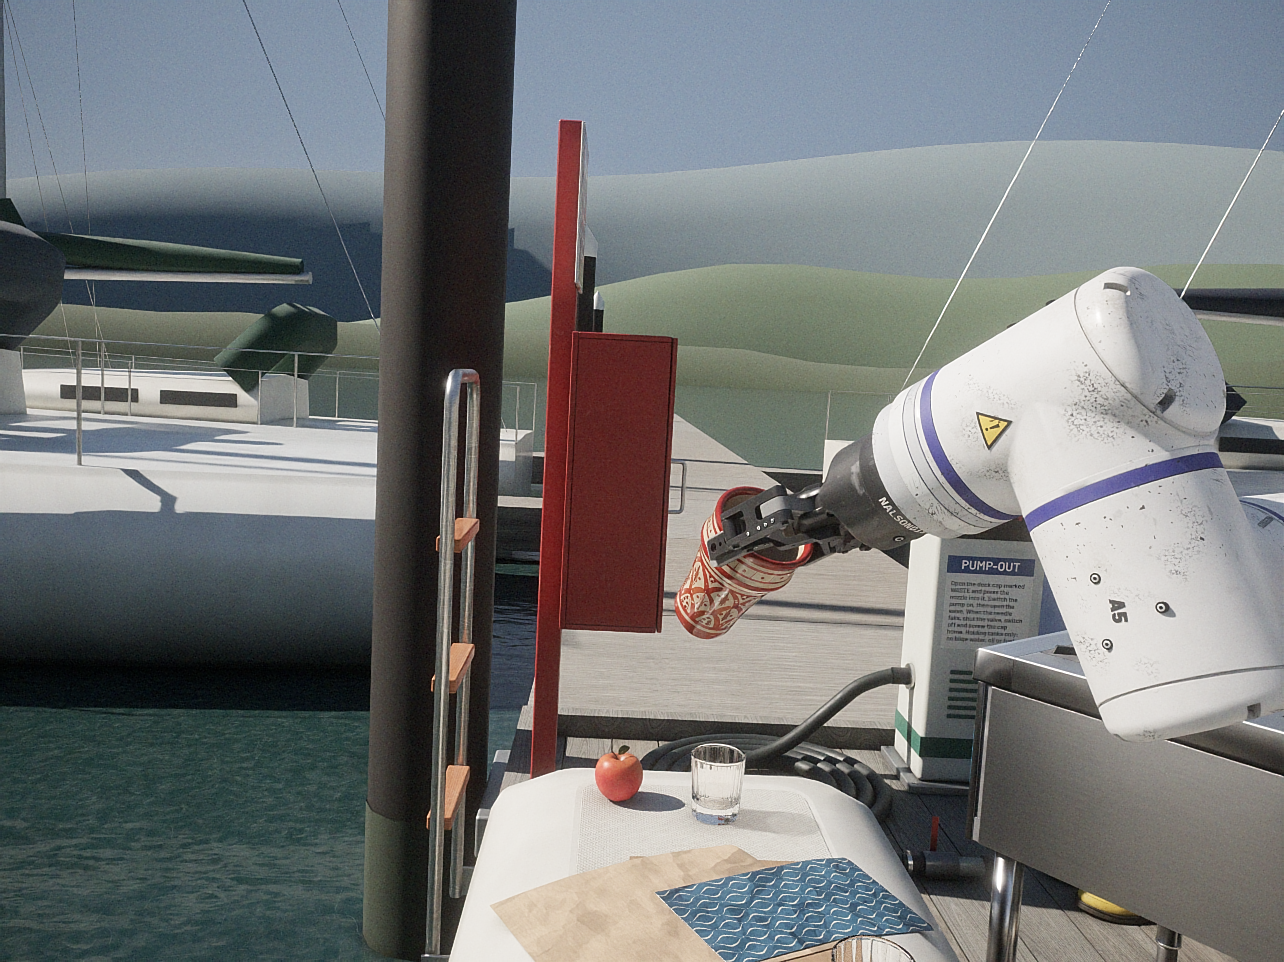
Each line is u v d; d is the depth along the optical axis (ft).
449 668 5.825
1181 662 1.603
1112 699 1.702
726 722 10.821
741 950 3.184
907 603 10.423
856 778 9.721
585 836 3.949
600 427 7.838
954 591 9.651
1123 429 1.688
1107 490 1.682
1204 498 1.655
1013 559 9.631
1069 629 1.789
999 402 1.819
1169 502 1.649
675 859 3.764
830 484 2.199
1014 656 5.480
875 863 3.915
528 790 4.514
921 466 1.960
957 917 7.519
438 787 5.862
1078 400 1.712
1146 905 4.943
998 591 9.660
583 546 7.932
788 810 4.287
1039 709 5.353
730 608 2.605
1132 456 1.677
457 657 6.350
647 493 7.900
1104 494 1.684
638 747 10.571
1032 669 5.379
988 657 5.583
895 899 3.638
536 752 8.537
